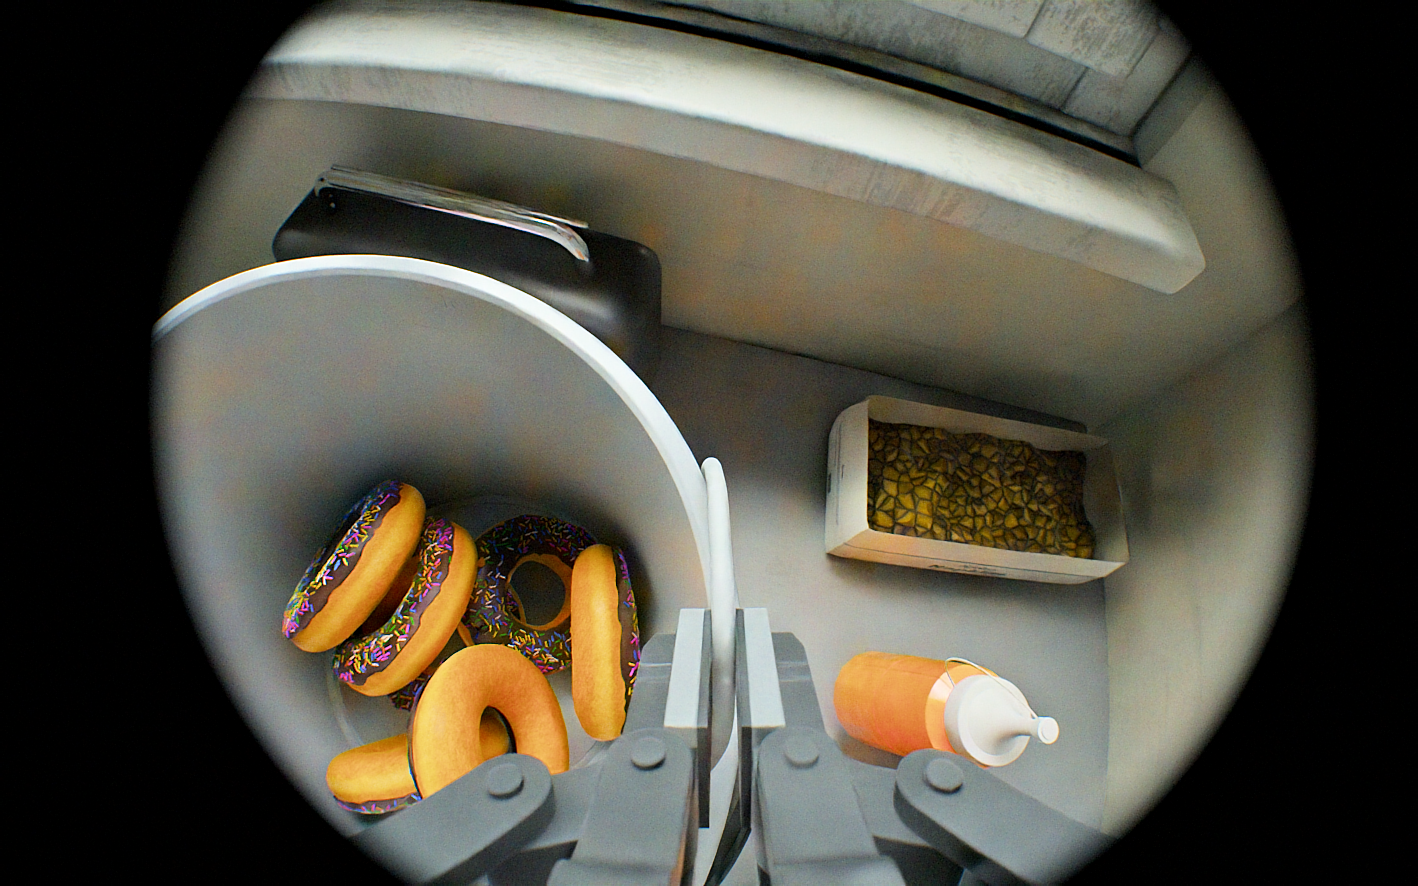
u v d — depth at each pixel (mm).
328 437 249
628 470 213
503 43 228
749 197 342
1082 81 252
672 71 232
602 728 232
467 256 296
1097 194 241
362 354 214
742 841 143
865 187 241
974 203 236
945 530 389
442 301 187
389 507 248
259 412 210
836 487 397
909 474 408
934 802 57
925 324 427
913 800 58
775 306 441
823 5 248
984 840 51
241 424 206
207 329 166
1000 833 52
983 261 353
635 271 310
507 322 187
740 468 425
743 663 89
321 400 228
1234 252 290
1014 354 440
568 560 334
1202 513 369
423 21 232
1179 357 395
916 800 58
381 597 233
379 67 217
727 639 101
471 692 220
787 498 419
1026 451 430
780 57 251
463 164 354
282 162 369
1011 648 389
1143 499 436
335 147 351
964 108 255
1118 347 402
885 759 343
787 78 242
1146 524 425
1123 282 340
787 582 390
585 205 374
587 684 226
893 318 428
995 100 265
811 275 399
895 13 245
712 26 256
